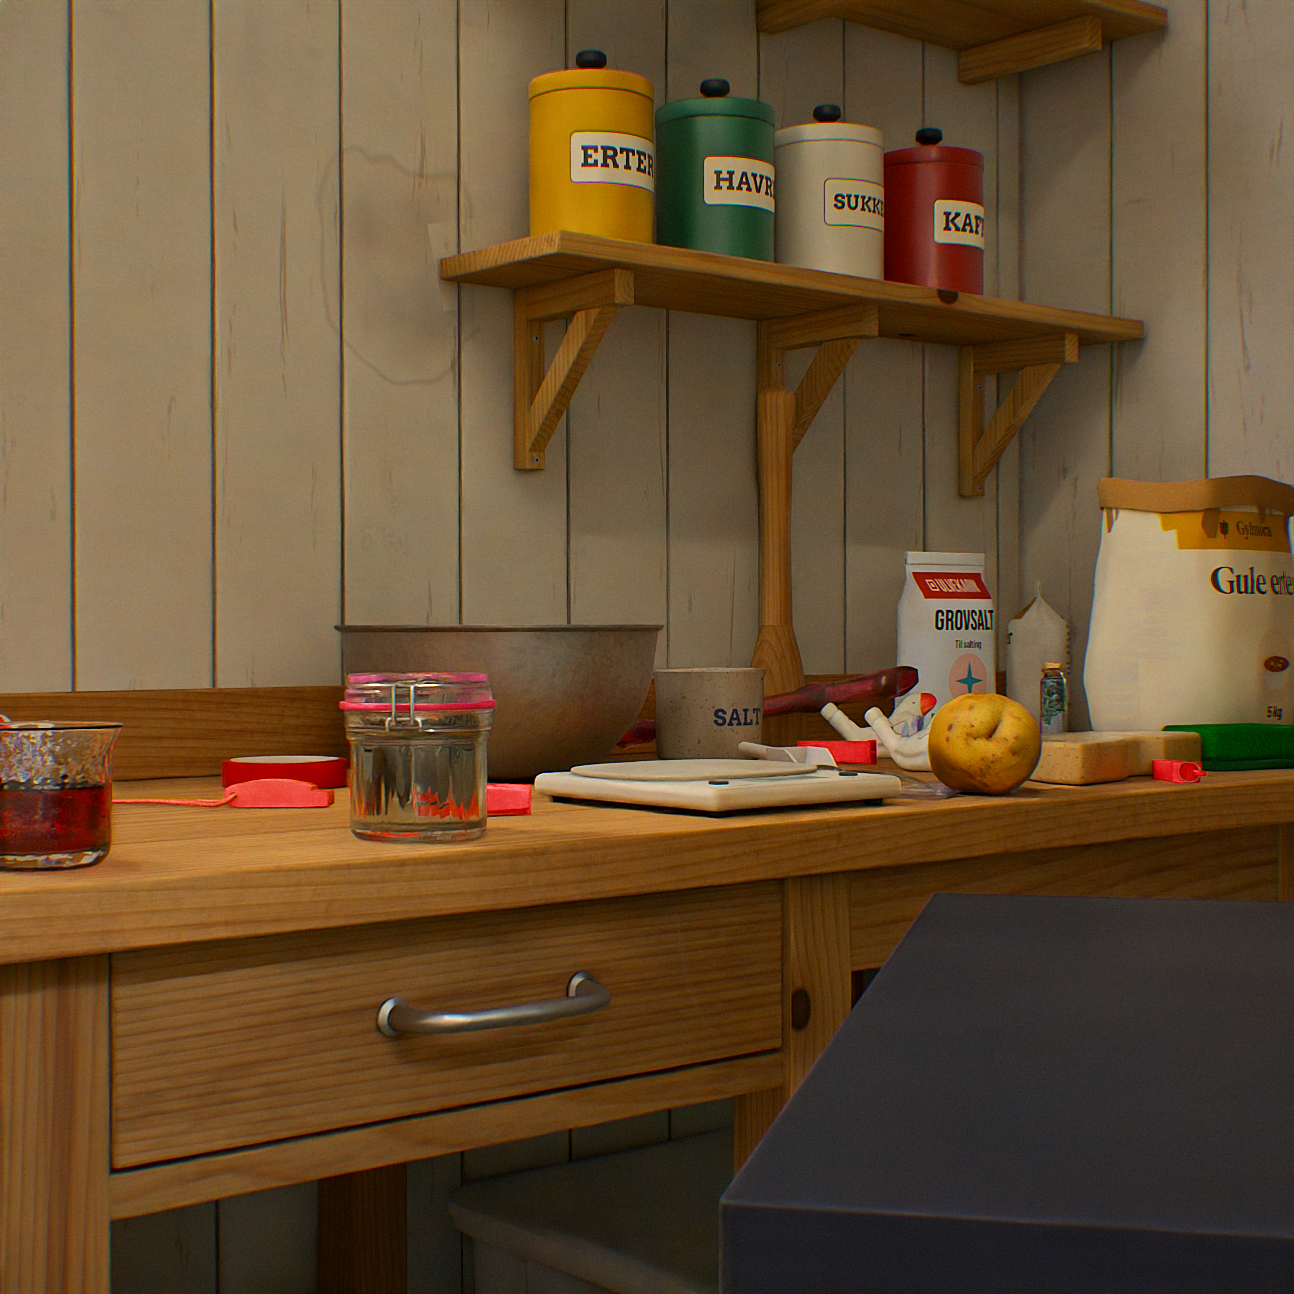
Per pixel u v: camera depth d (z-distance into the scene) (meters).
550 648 1.523
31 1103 0.969
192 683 1.657
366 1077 1.093
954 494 2.246
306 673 1.724
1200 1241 0.273
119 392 1.615
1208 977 0.471
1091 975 0.474
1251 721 1.769
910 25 2.143
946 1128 0.329
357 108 1.753
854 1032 0.408
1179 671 1.752
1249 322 2.092
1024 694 2.127
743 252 1.845
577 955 1.184
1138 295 2.195
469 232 1.829
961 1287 0.280
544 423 1.826
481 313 1.838
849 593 2.142
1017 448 2.314
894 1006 0.435
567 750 1.566
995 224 2.288
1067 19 2.124
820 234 1.934
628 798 1.324
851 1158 0.310
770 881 1.283
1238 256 2.101
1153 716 1.772
